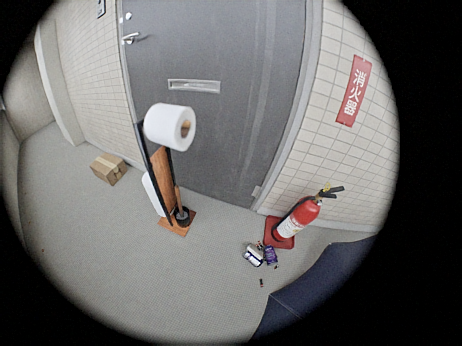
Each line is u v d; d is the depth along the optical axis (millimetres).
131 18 435
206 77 490
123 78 671
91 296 294
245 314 301
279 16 259
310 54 286
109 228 677
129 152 1076
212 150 679
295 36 274
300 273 411
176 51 472
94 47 612
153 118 324
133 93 696
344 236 480
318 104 348
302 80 341
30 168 1000
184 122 338
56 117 1322
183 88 556
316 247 506
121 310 285
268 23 288
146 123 334
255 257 518
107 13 440
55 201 739
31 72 1469
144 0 364
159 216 795
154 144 859
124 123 883
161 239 667
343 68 238
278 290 357
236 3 286
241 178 696
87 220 687
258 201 752
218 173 751
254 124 510
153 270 508
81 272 388
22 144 1537
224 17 332
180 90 569
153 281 457
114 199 872
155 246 627
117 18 458
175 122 299
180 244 648
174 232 695
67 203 758
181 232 696
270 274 458
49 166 1086
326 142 393
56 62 866
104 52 606
